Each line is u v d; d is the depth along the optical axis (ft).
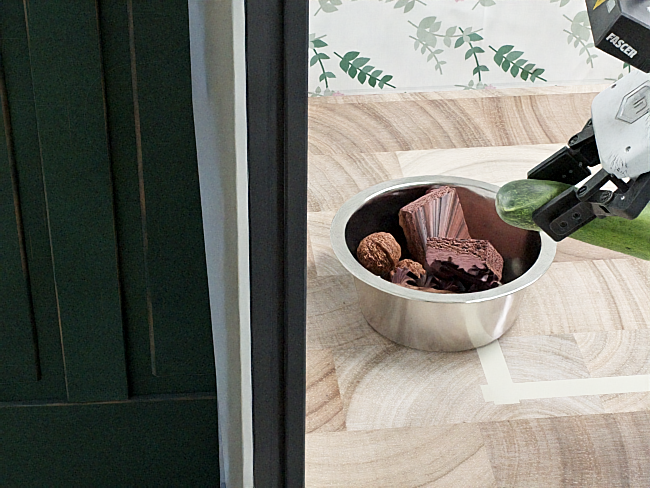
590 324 4.576
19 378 7.033
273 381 2.680
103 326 6.886
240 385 2.655
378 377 4.350
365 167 5.321
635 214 3.429
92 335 6.910
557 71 5.813
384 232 4.585
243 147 2.369
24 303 6.788
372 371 4.372
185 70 6.185
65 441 7.262
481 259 4.311
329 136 5.499
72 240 6.600
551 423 4.194
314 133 5.515
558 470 4.035
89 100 6.210
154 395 7.189
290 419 2.707
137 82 6.197
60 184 6.430
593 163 3.731
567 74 5.826
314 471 4.017
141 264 6.754
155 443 7.321
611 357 4.444
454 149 5.434
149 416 7.218
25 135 6.323
